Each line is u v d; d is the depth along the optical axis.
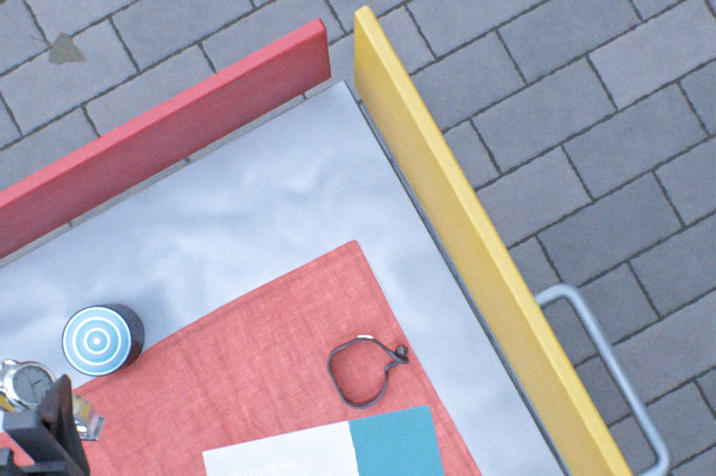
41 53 1.295
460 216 0.583
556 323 1.274
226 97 0.648
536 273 1.277
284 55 0.622
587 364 1.271
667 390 1.269
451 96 1.287
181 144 0.714
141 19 1.296
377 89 0.641
